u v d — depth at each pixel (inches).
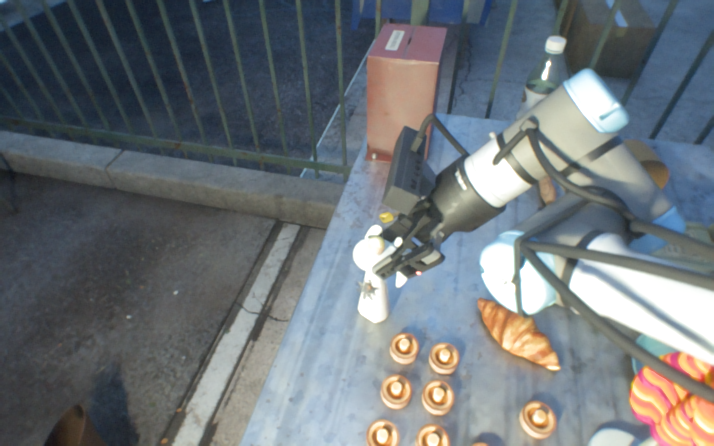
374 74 30.49
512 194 16.28
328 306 25.46
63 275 66.42
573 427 20.35
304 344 23.75
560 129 14.22
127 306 62.09
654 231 9.30
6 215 76.41
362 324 24.56
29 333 59.32
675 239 8.70
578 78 13.99
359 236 29.35
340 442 20.13
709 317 8.89
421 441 19.55
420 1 44.98
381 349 23.44
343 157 64.58
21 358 56.69
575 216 12.52
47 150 81.55
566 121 14.06
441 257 17.19
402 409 21.14
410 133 18.73
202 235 71.74
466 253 28.08
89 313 61.39
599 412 20.80
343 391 21.85
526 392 21.58
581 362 22.62
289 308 61.34
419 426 20.56
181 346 57.41
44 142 83.49
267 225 73.00
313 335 24.13
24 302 63.01
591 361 22.64
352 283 26.60
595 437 19.50
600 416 20.67
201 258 68.21
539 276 11.41
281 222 73.52
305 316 25.02
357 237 29.29
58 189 81.17
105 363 55.90
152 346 57.49
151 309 61.64
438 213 18.13
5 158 83.10
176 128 69.34
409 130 18.89
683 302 9.31
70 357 56.61
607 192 13.26
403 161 16.95
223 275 65.69
